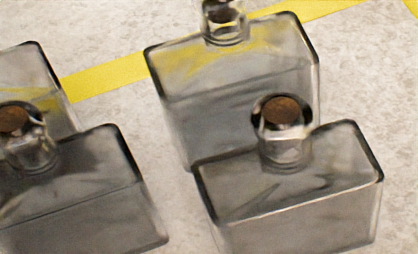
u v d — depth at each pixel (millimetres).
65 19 615
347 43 585
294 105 379
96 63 591
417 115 549
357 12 600
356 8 602
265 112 378
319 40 588
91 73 586
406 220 508
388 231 505
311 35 591
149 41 598
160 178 537
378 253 497
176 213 522
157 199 528
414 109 552
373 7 601
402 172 527
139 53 592
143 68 585
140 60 589
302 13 602
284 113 377
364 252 499
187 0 617
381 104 556
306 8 604
